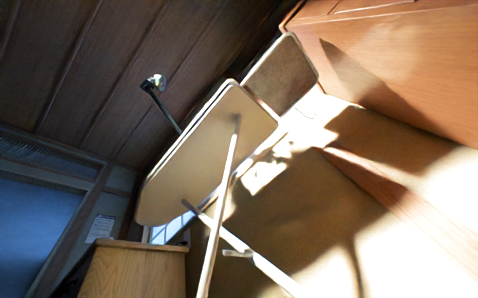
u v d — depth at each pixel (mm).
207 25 1805
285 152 793
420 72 328
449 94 321
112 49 1702
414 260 378
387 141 523
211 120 583
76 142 2128
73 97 1844
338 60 495
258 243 670
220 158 697
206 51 1945
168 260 841
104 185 2059
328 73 603
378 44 347
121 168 2439
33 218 2605
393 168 481
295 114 865
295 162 727
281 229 630
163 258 832
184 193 759
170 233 1315
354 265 444
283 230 623
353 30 366
